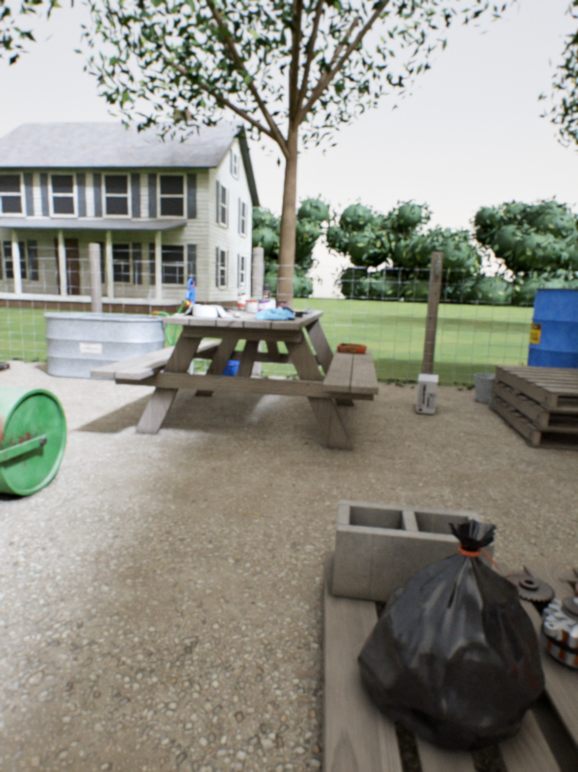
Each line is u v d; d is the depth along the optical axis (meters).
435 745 0.881
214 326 2.862
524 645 0.869
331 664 1.064
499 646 0.840
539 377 3.471
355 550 1.268
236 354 4.152
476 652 0.838
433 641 0.867
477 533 0.945
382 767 0.837
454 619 0.872
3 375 4.822
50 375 4.911
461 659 0.843
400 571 1.261
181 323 2.618
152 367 2.903
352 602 1.280
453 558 0.938
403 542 1.246
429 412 3.842
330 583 1.360
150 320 4.728
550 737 1.029
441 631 0.869
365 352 3.905
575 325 4.182
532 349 4.478
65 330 4.746
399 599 0.937
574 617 1.070
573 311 4.169
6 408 1.979
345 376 2.829
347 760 0.847
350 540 1.265
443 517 1.382
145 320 4.695
